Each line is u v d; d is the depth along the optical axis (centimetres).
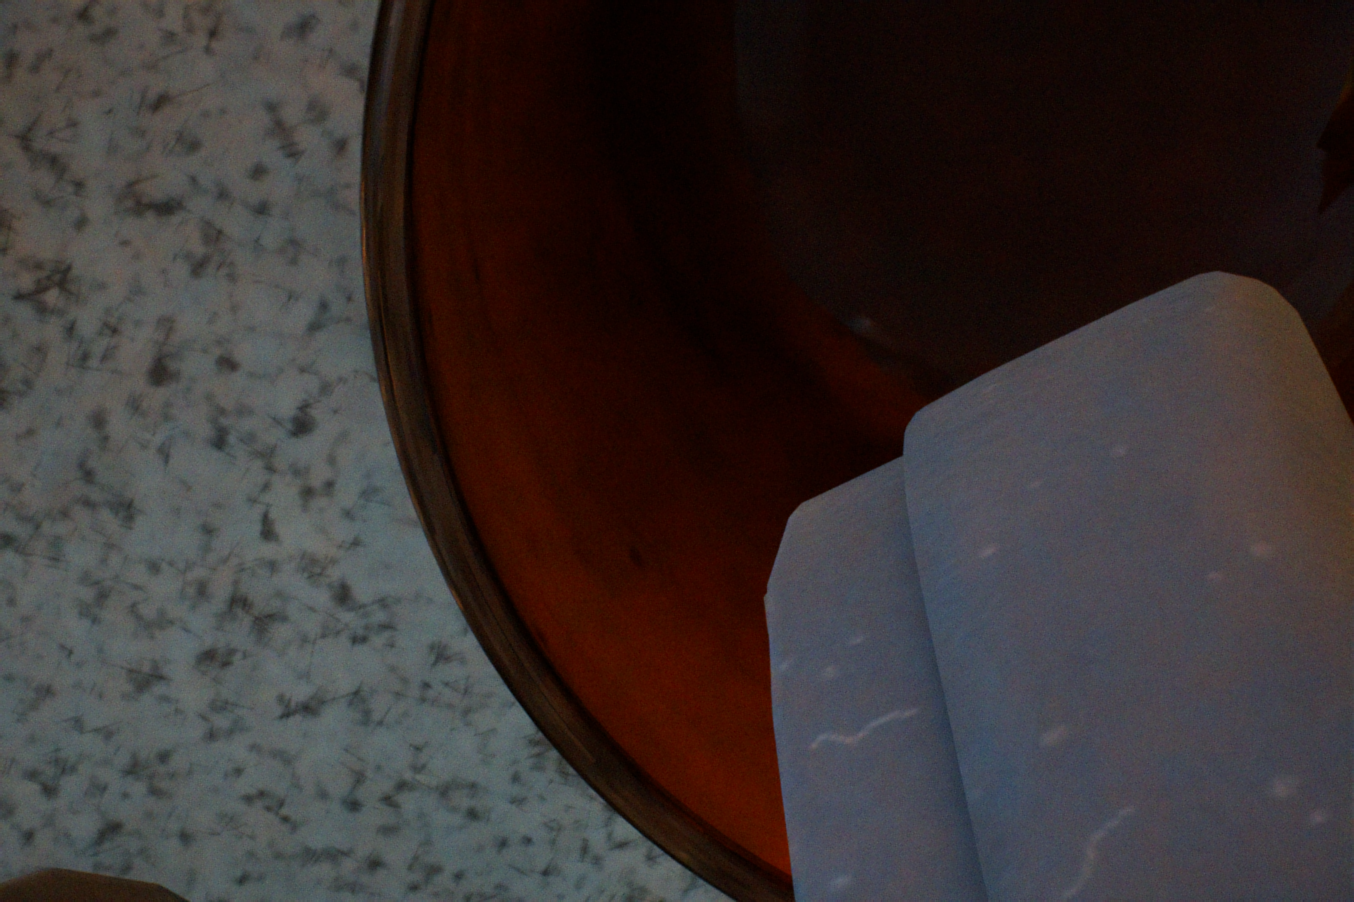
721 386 19.3
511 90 17.0
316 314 21.5
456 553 15.0
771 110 19.8
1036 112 20.5
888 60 20.0
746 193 19.8
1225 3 20.4
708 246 19.5
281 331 21.5
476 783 23.5
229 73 20.6
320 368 21.7
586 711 15.7
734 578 18.6
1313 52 20.6
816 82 19.9
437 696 23.1
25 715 22.3
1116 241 20.9
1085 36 20.3
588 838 24.0
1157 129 20.7
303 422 21.8
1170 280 21.0
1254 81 20.7
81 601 22.0
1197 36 20.5
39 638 22.1
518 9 16.8
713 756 17.1
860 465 20.0
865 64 20.0
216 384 21.5
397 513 22.3
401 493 22.3
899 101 20.2
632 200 18.8
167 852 23.1
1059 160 20.6
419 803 23.5
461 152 16.1
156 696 22.5
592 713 15.9
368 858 23.6
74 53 20.2
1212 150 20.8
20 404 21.3
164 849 23.1
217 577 22.2
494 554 15.5
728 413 19.3
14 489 21.5
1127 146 20.7
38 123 20.4
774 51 19.6
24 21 20.0
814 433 19.8
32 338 21.1
